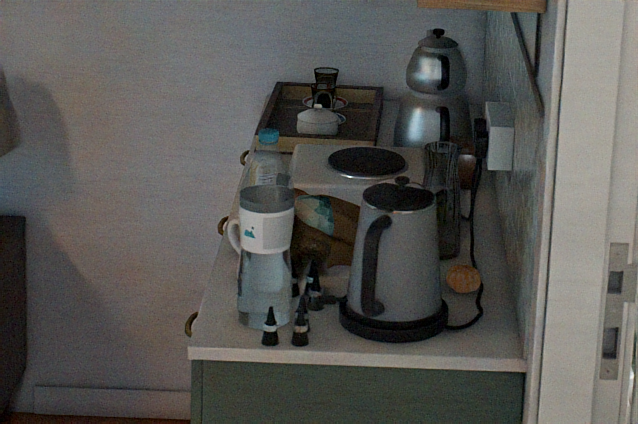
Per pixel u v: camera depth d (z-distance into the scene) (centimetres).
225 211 370.8
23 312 370.9
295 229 260.1
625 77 208.3
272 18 359.6
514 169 263.5
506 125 267.3
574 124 208.6
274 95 348.1
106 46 360.7
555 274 213.7
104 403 381.1
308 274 252.2
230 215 286.0
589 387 217.8
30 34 359.8
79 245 372.4
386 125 344.7
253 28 360.1
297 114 347.5
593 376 217.4
